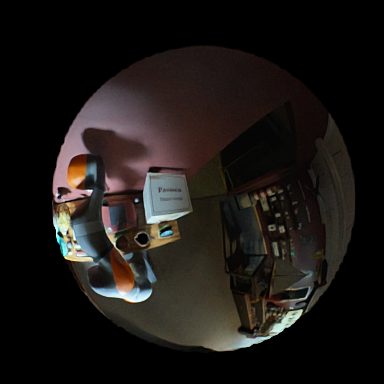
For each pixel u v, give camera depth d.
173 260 1.483
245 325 1.364
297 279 0.942
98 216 0.211
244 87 0.223
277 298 1.212
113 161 0.392
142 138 0.360
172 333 0.714
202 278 1.644
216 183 2.805
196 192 2.265
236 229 2.703
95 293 0.392
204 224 2.113
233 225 2.676
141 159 0.487
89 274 0.120
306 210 2.219
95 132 0.188
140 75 0.098
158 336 0.497
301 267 2.147
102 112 0.140
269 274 1.491
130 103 0.184
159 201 0.550
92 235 0.167
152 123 0.310
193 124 0.387
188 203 0.666
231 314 1.585
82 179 0.162
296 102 0.229
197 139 0.493
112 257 0.201
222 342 0.843
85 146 0.198
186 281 1.454
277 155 2.807
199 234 1.959
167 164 0.630
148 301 0.942
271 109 0.331
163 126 0.346
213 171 2.909
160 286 1.179
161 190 0.578
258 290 1.379
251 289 1.700
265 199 3.188
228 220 2.614
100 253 0.171
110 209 0.577
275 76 0.119
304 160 1.376
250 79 0.179
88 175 0.181
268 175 1.981
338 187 0.377
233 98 0.280
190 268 1.596
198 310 1.287
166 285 1.239
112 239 0.580
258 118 0.403
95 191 0.200
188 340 0.685
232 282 2.008
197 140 0.501
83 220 0.150
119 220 0.602
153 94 0.194
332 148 0.449
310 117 0.301
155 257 1.334
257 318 1.373
